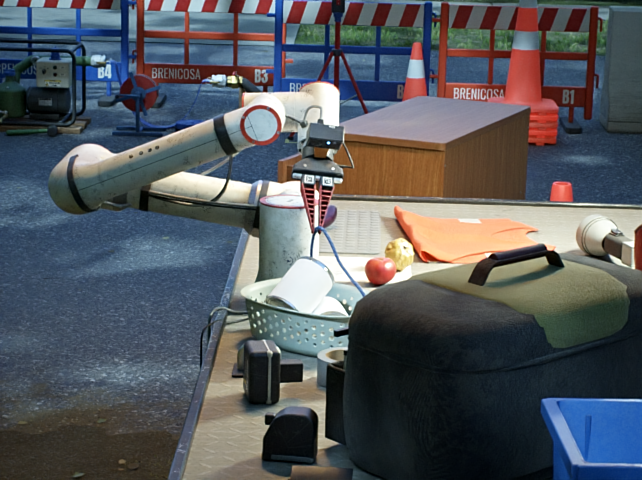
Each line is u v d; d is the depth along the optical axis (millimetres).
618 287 2669
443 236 4044
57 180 3483
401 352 2520
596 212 4429
